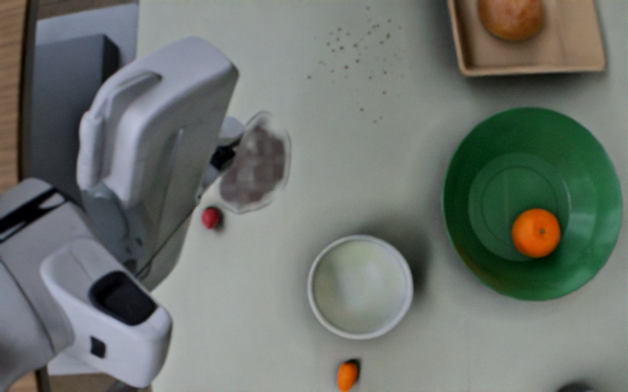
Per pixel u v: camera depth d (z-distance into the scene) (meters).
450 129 0.657
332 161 0.641
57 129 1.017
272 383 0.663
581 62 0.646
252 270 0.643
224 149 0.339
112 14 1.089
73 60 1.002
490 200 0.666
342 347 0.671
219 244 0.633
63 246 0.216
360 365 0.677
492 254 0.670
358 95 0.635
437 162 0.660
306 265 0.652
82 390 1.332
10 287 0.196
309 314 0.660
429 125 0.653
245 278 0.643
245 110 0.617
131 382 0.267
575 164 0.653
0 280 0.192
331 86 0.629
